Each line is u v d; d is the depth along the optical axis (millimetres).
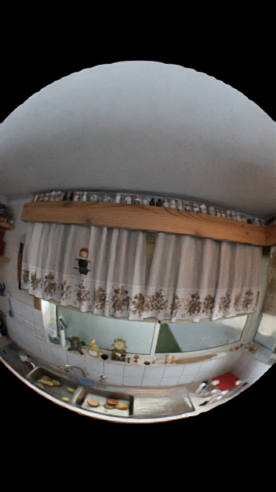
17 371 280
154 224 815
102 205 832
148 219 819
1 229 967
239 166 469
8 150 356
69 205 835
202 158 506
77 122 350
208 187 723
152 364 850
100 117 342
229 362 784
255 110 107
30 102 114
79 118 331
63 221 820
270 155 290
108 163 632
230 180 598
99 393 634
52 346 827
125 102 276
